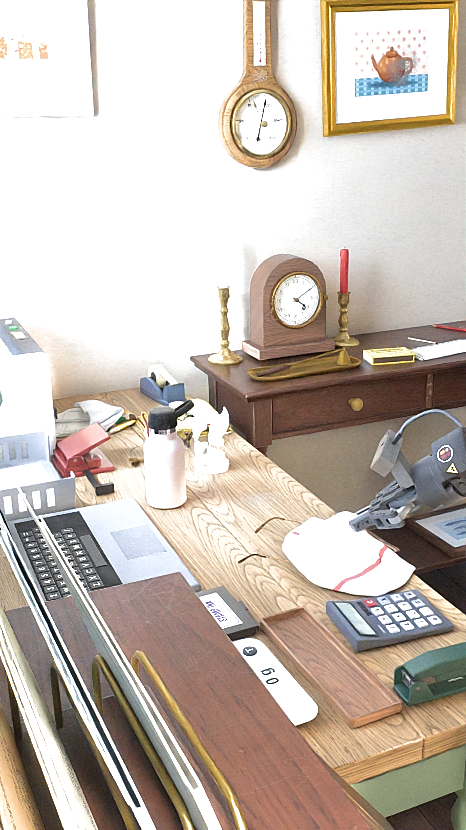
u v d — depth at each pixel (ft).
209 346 7.453
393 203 7.754
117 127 6.593
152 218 6.915
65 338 6.926
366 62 7.173
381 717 3.163
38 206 6.536
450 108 7.610
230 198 7.126
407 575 4.126
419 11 7.206
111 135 6.593
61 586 4.009
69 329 6.917
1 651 1.139
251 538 4.547
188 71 6.679
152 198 6.867
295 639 3.643
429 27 7.295
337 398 6.865
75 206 6.646
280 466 8.116
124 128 6.616
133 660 1.522
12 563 1.134
